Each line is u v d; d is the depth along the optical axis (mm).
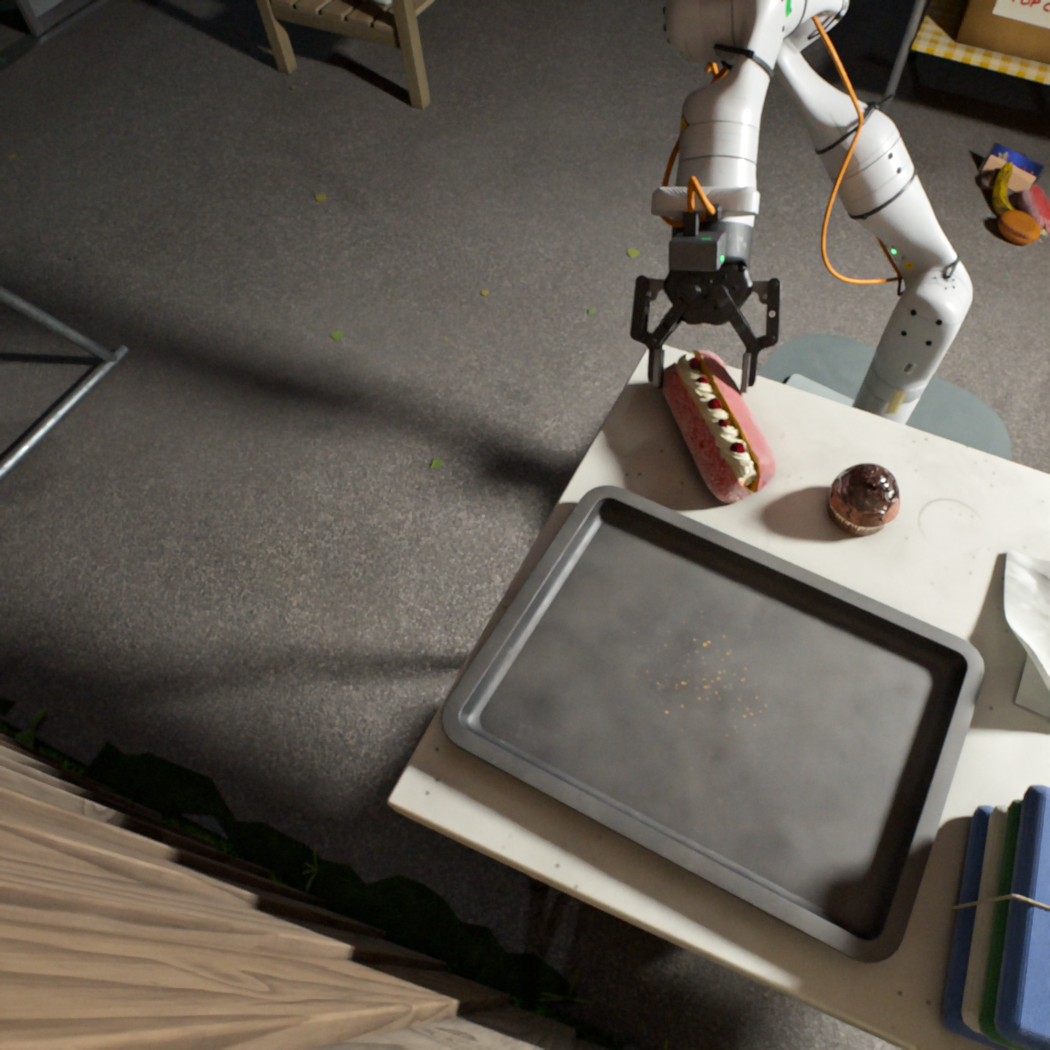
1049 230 2014
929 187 2139
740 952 533
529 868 558
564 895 1222
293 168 2124
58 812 515
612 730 605
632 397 777
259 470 1614
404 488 1598
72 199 2048
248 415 1687
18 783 593
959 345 1835
